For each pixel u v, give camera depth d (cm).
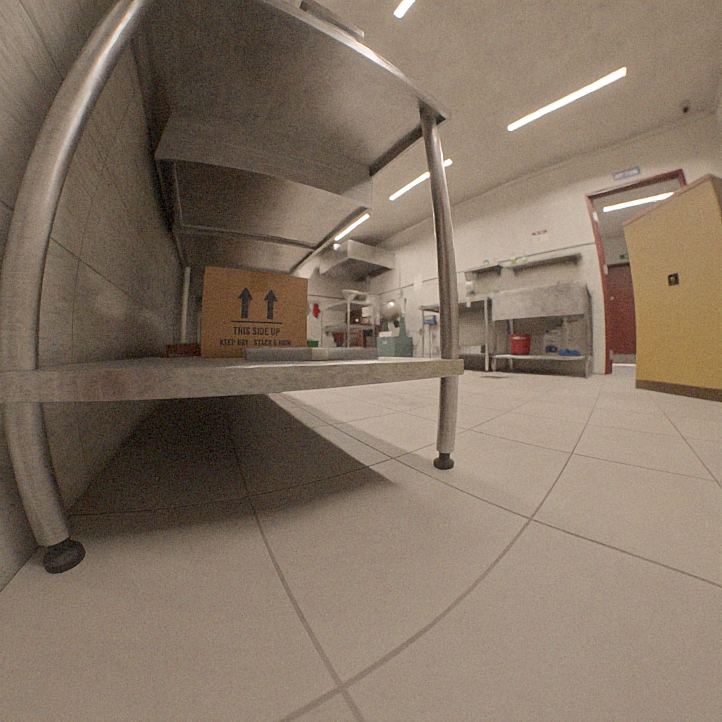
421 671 9.2
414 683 8.4
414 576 19.1
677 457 27.0
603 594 11.1
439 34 89.0
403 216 391.6
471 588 16.6
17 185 9.7
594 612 9.9
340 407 100.1
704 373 57.8
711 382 54.1
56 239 17.6
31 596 7.1
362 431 69.2
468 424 72.2
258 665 9.2
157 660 7.4
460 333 353.4
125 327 48.7
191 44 20.6
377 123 48.6
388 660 10.4
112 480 28.3
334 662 10.2
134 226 45.2
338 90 37.7
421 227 407.0
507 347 290.3
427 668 9.4
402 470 44.5
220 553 20.3
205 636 10.4
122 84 18.7
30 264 10.7
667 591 8.5
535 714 5.1
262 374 24.3
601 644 7.4
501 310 238.9
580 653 7.5
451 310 43.0
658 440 36.3
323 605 15.6
